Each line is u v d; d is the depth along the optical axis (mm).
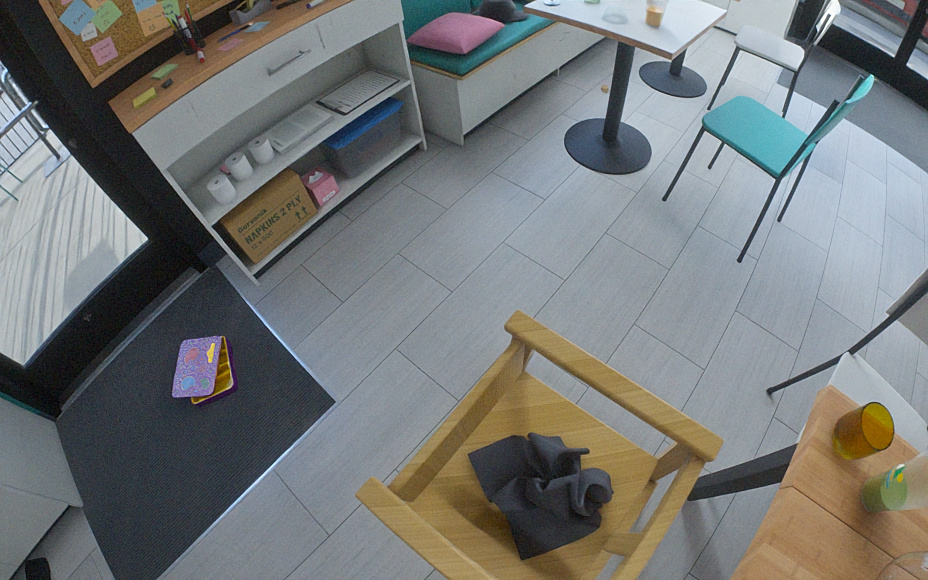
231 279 1724
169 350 1552
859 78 946
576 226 1690
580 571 619
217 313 1631
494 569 638
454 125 1952
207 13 1150
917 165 1748
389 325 1523
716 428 1184
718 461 1126
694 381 1281
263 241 1604
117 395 1450
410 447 1271
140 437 1342
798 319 1344
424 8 1803
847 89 2213
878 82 2297
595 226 1681
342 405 1368
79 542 1091
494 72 1858
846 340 1262
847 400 509
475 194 1842
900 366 1154
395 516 505
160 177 1379
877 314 1293
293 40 1181
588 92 2227
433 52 1734
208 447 1311
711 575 941
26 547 945
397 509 510
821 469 463
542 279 1566
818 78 2285
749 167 1804
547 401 801
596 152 1896
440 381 1386
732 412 1203
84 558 1056
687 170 1819
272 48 1144
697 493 989
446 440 598
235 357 1507
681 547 1005
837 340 1270
